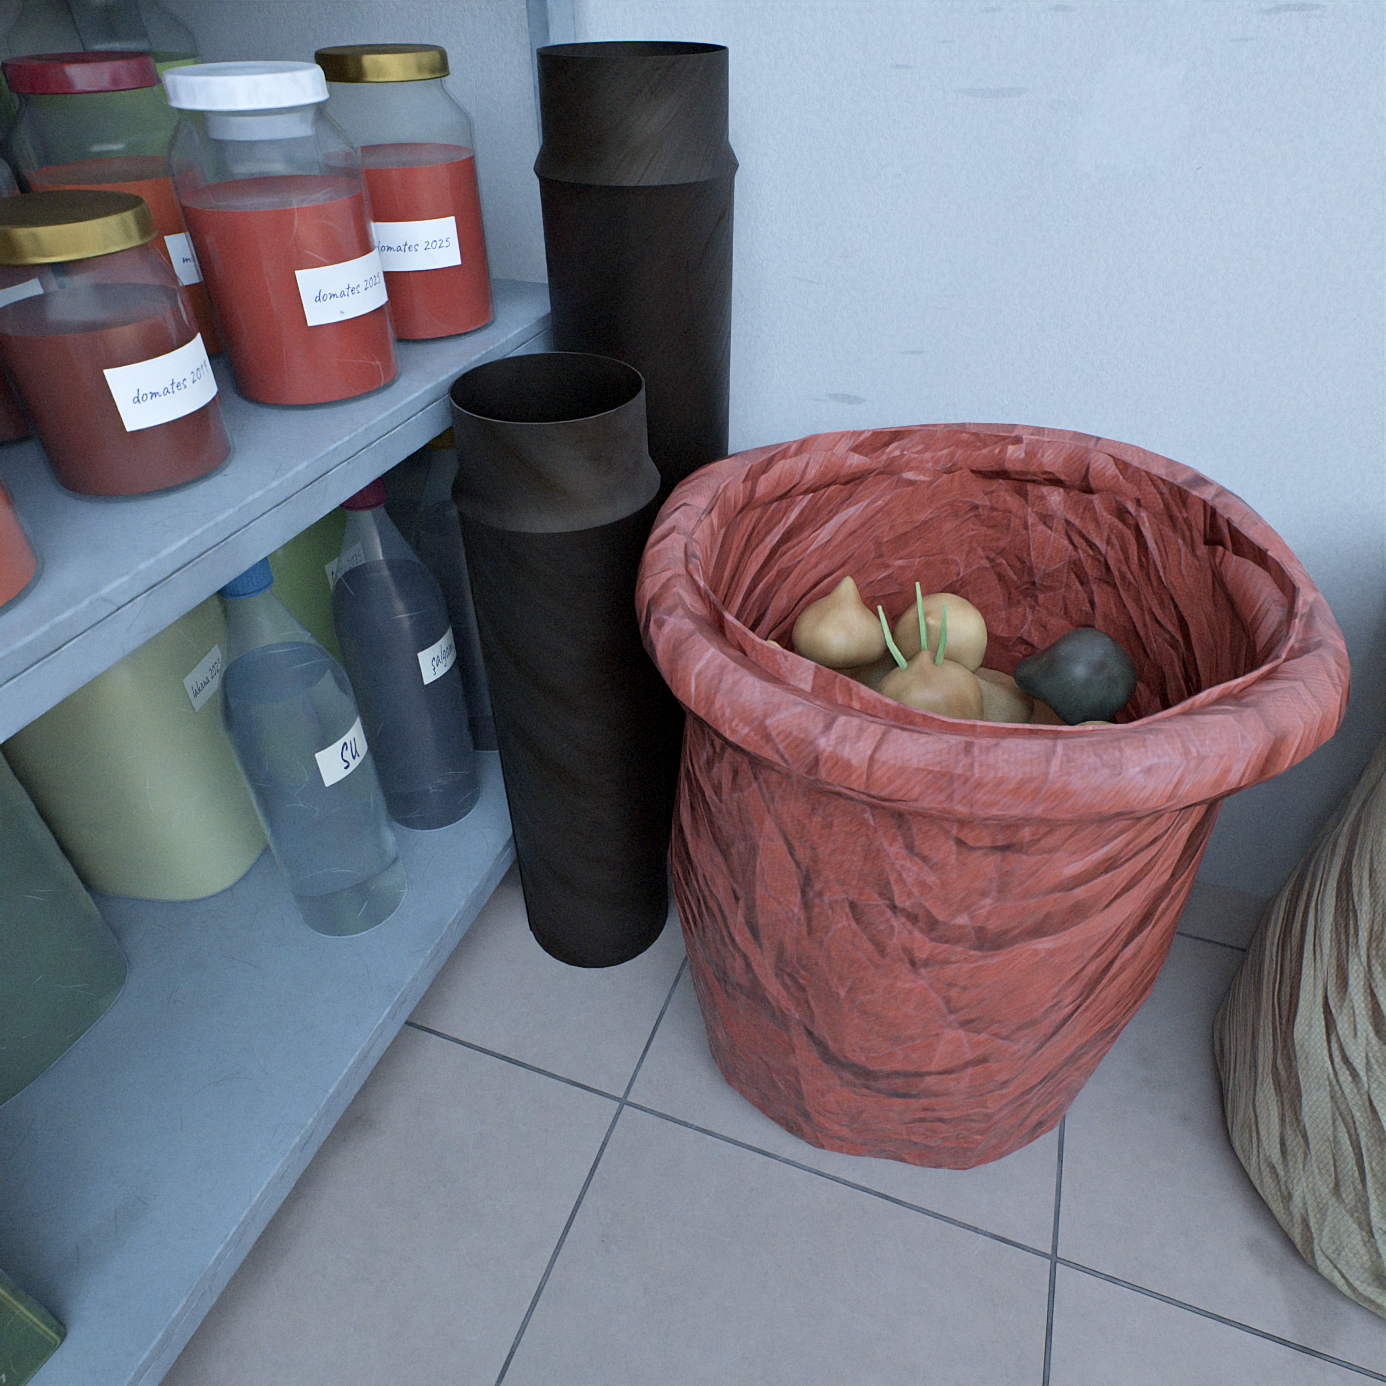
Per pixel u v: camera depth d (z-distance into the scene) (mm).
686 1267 659
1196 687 630
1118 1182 703
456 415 564
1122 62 582
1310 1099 602
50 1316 523
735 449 830
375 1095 758
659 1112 746
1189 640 630
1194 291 640
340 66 555
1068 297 668
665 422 681
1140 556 650
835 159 669
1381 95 550
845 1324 631
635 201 589
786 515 697
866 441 684
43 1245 577
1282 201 595
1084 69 591
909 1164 714
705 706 471
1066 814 408
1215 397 673
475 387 617
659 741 747
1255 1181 669
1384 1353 617
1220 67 568
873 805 440
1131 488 641
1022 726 422
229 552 463
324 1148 725
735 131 681
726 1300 643
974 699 617
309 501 508
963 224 665
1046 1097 646
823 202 688
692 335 652
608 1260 663
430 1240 673
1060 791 405
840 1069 605
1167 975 843
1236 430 681
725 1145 726
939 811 424
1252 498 704
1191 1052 785
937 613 676
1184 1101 752
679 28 655
